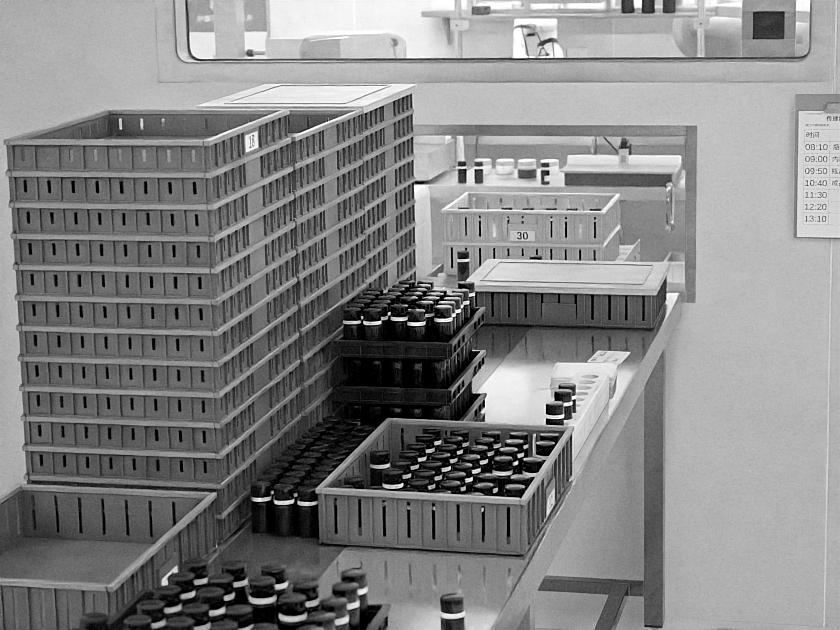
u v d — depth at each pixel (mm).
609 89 4597
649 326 4251
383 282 3788
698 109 4560
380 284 3753
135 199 2822
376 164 3711
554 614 4876
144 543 2894
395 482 2959
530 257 4732
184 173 2793
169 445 2886
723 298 4633
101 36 4847
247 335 2977
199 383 2858
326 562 2812
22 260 2877
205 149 2786
